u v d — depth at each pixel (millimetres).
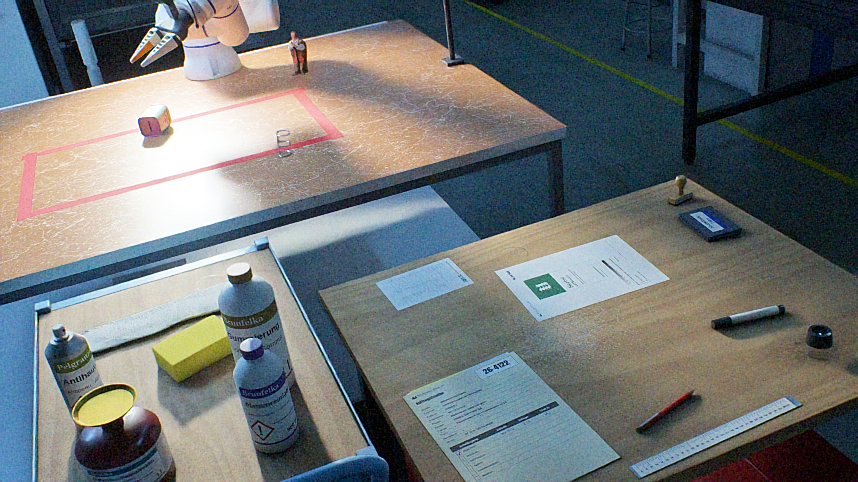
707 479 2020
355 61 2917
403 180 2123
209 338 1548
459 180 4064
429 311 1747
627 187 3797
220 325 1580
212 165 2289
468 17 6435
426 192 3490
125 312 1736
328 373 1482
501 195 3879
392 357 1630
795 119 4190
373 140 2302
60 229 2065
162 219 2043
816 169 3726
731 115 3886
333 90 2689
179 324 1673
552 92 4899
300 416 1393
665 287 1718
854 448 2337
